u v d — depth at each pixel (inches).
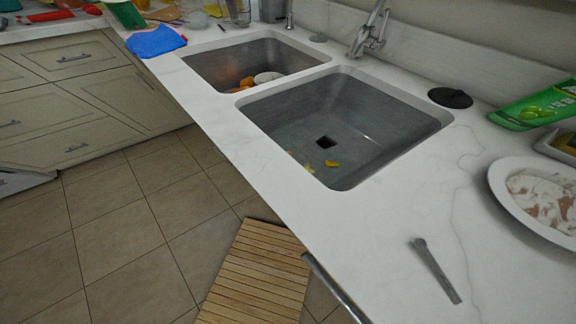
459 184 10.20
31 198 42.45
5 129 30.73
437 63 15.39
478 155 11.46
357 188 9.95
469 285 7.42
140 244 37.04
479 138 12.34
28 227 38.63
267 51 26.26
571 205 9.34
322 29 21.71
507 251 8.20
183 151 51.39
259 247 35.84
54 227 38.71
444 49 14.42
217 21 24.43
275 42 24.65
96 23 24.63
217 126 12.61
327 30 21.28
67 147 39.81
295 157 21.12
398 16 15.78
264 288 31.97
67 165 46.62
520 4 10.86
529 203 9.37
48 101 30.47
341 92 21.47
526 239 8.52
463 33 13.49
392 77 16.77
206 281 33.54
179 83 15.63
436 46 14.67
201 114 13.32
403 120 17.65
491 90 13.96
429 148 11.74
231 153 11.24
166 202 42.41
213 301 30.79
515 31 11.66
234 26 23.48
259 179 10.18
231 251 35.34
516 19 11.33
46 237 37.53
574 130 12.16
